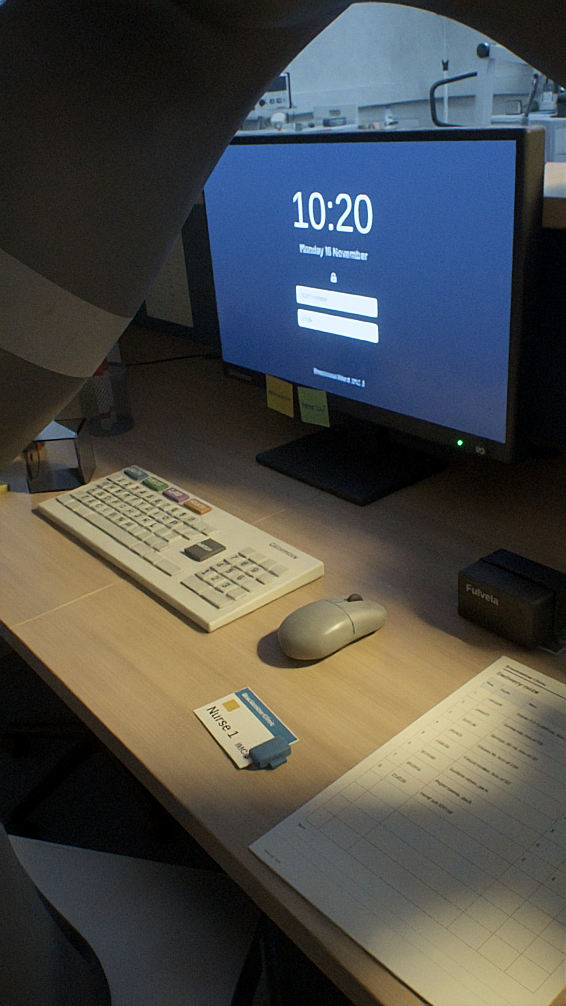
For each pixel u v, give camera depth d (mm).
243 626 840
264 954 683
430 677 745
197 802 638
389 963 505
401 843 585
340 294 1057
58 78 330
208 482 1162
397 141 909
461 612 813
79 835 1617
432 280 933
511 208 826
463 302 910
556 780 623
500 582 775
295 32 369
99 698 760
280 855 585
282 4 325
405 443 1224
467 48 6565
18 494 1182
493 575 786
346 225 1010
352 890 554
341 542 977
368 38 6228
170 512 1042
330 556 950
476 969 496
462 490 1070
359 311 1040
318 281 1081
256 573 893
